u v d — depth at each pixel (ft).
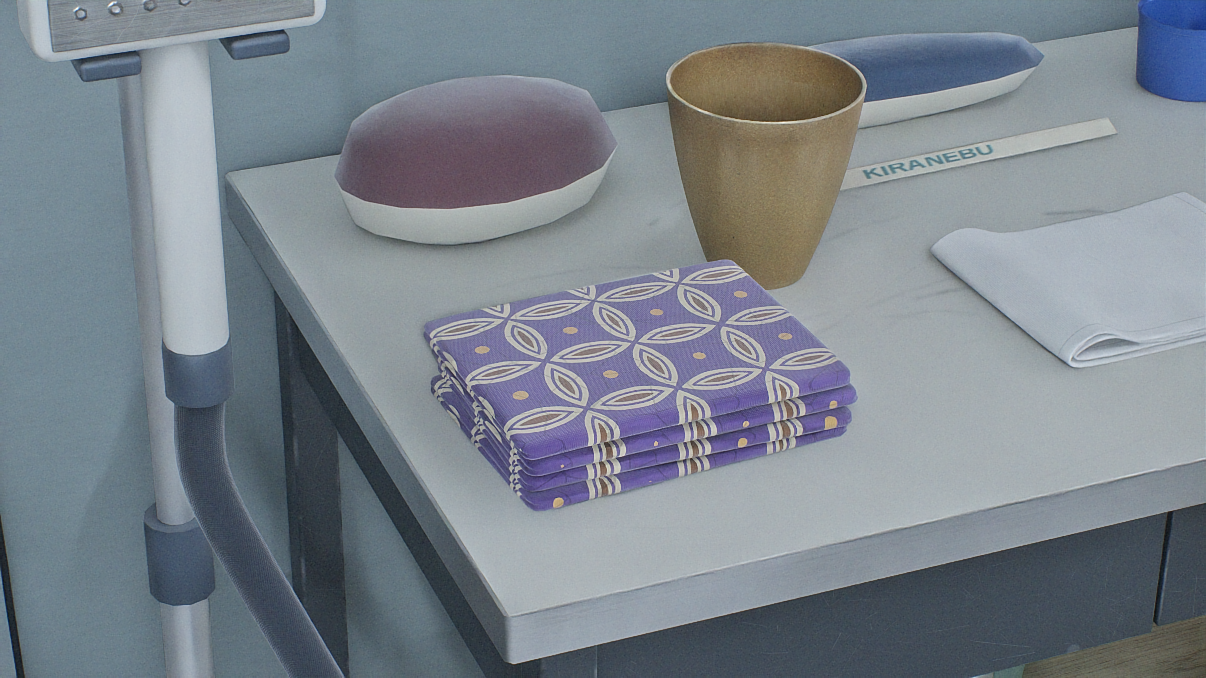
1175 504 5.815
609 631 5.357
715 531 5.519
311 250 6.640
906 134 7.284
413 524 6.319
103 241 7.033
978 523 5.612
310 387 7.228
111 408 7.282
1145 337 6.181
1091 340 6.123
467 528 5.523
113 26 3.870
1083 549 5.913
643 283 6.105
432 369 6.112
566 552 5.446
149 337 4.567
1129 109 7.444
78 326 7.124
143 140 4.377
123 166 6.953
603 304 6.007
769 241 6.328
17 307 7.027
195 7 3.906
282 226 6.757
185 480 4.391
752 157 6.159
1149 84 7.532
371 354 6.173
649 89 7.468
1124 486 5.728
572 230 6.749
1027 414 5.952
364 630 7.979
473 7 7.131
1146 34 7.479
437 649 8.122
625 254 6.633
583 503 5.611
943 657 5.903
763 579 5.451
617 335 5.877
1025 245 6.609
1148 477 5.743
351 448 6.783
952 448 5.820
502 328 5.901
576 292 6.061
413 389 6.031
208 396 4.281
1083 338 6.099
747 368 5.762
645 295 6.049
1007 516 5.635
